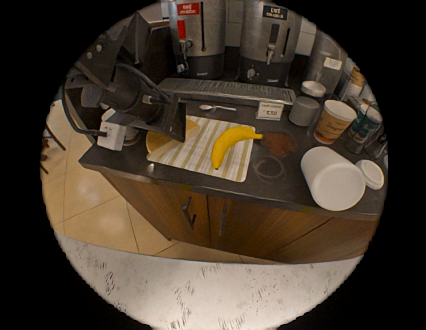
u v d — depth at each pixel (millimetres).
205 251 1006
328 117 325
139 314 163
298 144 372
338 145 372
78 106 289
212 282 195
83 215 1142
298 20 380
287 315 163
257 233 502
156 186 383
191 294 185
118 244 1017
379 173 298
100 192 1288
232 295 184
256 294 184
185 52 449
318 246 503
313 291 180
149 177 311
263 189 290
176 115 290
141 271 201
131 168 323
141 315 163
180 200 419
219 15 437
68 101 268
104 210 1180
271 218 385
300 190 288
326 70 445
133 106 203
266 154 349
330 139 357
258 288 189
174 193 392
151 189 405
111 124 198
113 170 325
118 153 353
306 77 513
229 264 210
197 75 572
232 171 316
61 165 1491
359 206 261
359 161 326
